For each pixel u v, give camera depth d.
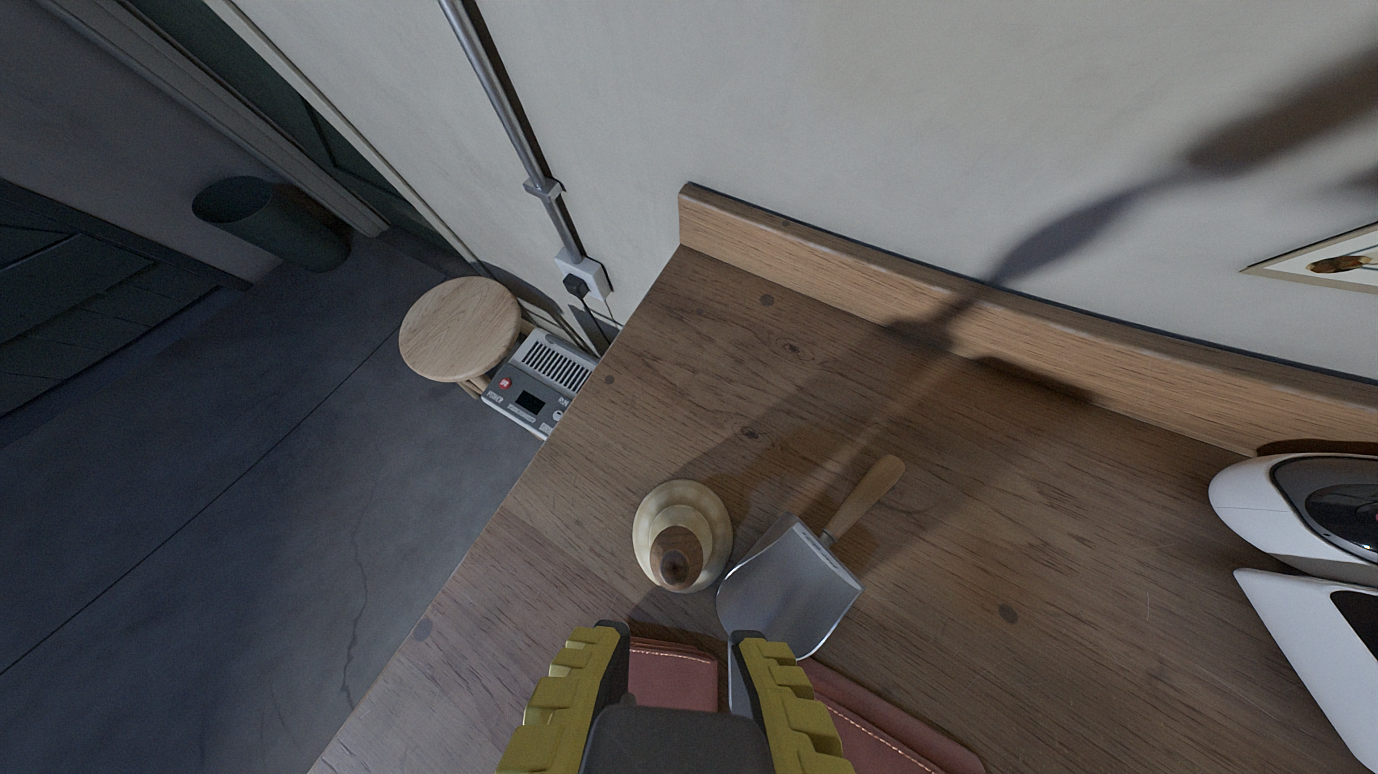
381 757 0.251
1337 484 0.231
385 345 1.369
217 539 1.149
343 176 1.285
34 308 1.259
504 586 0.279
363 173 1.191
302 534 1.133
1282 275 0.205
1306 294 0.213
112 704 1.028
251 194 1.382
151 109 1.207
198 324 1.450
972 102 0.196
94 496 1.226
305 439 1.248
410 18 0.360
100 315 1.352
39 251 1.225
